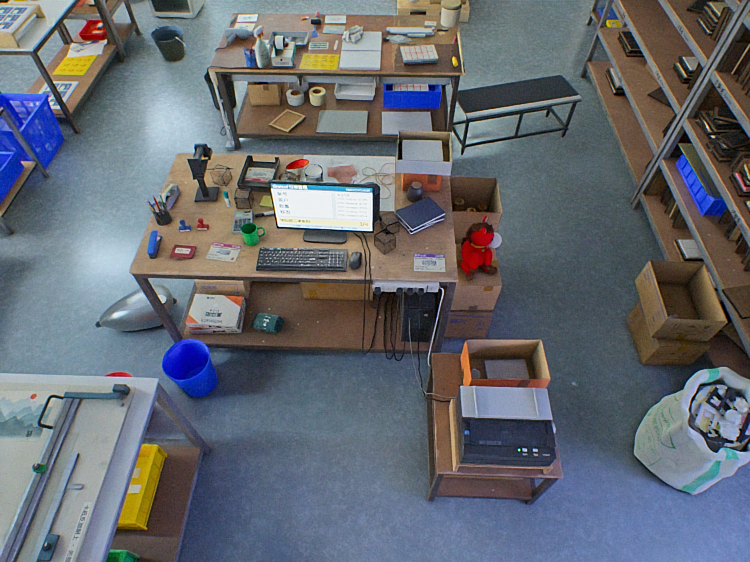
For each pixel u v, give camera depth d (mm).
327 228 2526
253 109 4417
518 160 4235
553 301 3368
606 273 3508
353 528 2539
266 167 2873
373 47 3862
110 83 4959
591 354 3127
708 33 3184
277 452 2770
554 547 2483
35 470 1821
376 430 2842
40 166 4038
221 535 2522
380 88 4603
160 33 5168
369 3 5949
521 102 4051
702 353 2957
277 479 2684
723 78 2904
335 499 2622
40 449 1902
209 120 4589
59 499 1785
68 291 3436
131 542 2378
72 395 2004
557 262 3570
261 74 3779
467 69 5081
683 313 3015
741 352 2938
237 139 4269
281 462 2737
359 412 2907
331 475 2695
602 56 5218
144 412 2009
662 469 2599
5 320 3297
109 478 1856
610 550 2474
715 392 2488
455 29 4063
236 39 3983
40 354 3144
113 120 4596
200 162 2666
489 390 2158
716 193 3070
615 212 3864
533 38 5444
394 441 2804
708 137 3090
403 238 2548
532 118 4585
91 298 3400
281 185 2338
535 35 5483
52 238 3729
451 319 3032
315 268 2416
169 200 2661
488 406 2115
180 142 4400
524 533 2521
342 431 2840
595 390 2982
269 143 4386
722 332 2998
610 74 4590
